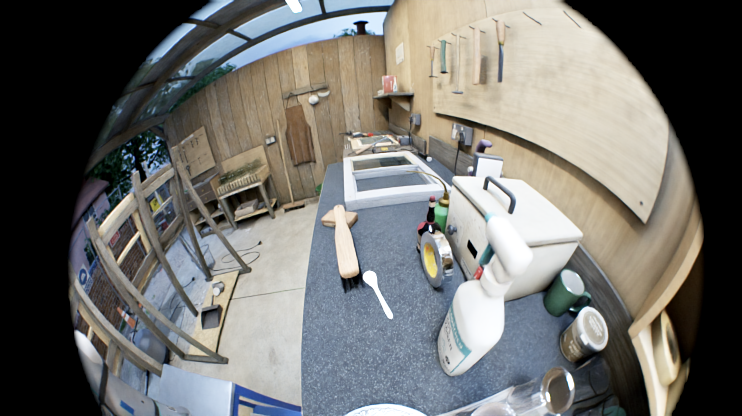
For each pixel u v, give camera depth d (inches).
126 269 56.28
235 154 78.26
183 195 40.27
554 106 10.30
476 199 14.20
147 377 29.53
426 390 12.01
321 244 23.14
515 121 16.94
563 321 14.02
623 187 6.60
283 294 62.57
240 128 68.88
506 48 10.47
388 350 14.27
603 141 6.85
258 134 75.41
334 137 88.86
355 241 23.13
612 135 5.51
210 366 42.43
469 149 30.91
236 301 60.68
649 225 4.86
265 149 82.91
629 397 4.69
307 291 18.40
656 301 2.47
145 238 25.27
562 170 13.85
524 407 8.15
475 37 12.03
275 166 91.83
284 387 41.56
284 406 21.73
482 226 13.92
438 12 15.10
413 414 10.33
